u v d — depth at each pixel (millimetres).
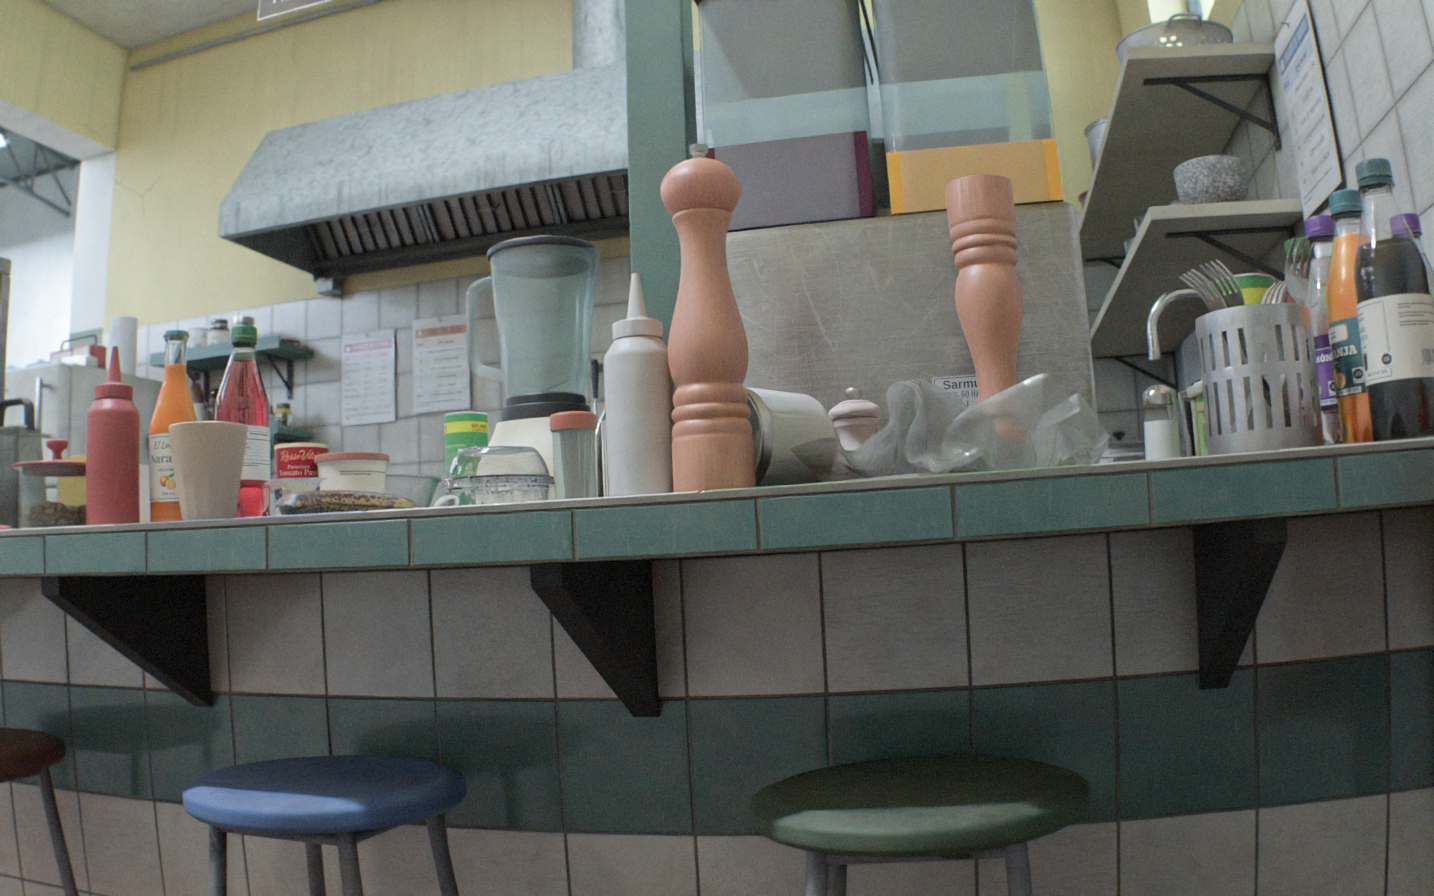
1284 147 1775
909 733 1156
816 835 860
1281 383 959
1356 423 899
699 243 950
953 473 883
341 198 3096
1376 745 1053
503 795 1238
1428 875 1025
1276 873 1062
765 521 881
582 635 1044
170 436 1063
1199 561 1083
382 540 945
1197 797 1089
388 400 3676
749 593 1203
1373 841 1043
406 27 3815
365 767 1140
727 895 1178
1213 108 1979
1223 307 906
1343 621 1073
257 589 1325
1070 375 1153
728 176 951
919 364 1185
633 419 951
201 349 3618
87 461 1075
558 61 3675
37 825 1379
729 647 1202
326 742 1289
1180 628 1109
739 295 1231
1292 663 1082
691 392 929
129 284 3977
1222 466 815
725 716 1196
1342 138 1473
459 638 1264
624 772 1212
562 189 3504
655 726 1210
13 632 1411
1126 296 2314
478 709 1253
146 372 3920
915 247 1197
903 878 1143
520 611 1252
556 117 3065
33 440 1506
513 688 1246
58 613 1393
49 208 14575
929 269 1192
